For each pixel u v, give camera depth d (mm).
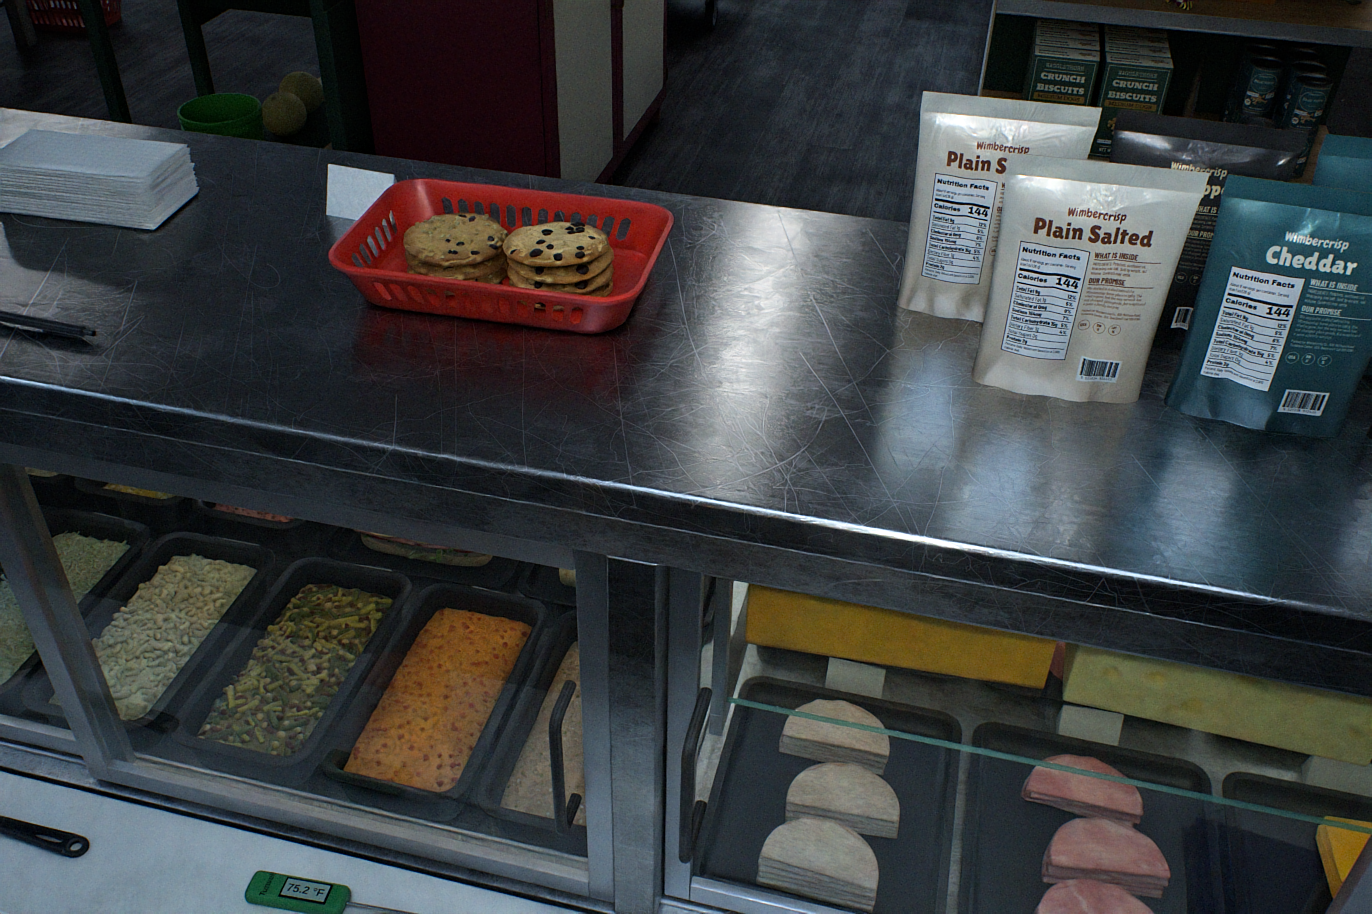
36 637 1198
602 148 3820
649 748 1051
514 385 970
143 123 4482
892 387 976
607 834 1153
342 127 3364
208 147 1318
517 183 1260
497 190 1143
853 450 910
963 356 1014
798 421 938
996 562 829
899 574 869
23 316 1019
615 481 877
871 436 924
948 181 993
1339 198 839
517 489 899
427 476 914
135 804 1310
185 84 4787
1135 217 877
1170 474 893
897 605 886
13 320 1020
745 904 1202
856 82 4917
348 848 1271
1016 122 964
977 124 969
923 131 982
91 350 1000
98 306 1055
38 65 4922
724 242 1165
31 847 1266
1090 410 956
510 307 1018
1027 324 930
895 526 843
